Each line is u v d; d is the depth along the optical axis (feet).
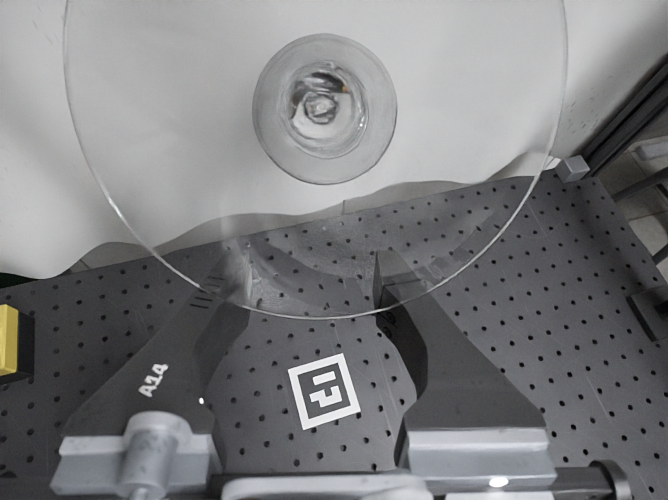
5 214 1.345
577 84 1.719
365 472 0.396
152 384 0.429
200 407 0.412
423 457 0.390
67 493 0.373
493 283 1.801
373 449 1.489
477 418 0.411
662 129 6.098
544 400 1.603
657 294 1.788
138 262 1.733
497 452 0.396
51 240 1.551
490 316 1.735
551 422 1.570
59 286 1.666
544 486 0.391
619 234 1.954
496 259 1.853
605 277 1.851
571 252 1.894
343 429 1.510
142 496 0.334
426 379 0.454
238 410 1.514
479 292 1.778
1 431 1.434
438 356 0.465
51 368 1.532
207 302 0.515
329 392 1.561
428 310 0.515
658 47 1.528
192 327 0.485
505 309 1.753
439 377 0.445
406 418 0.410
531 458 0.392
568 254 1.889
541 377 1.640
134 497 0.332
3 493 0.374
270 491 0.323
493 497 0.381
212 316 0.500
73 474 0.371
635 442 1.559
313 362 1.605
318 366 1.600
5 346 1.392
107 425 0.395
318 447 1.480
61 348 1.565
